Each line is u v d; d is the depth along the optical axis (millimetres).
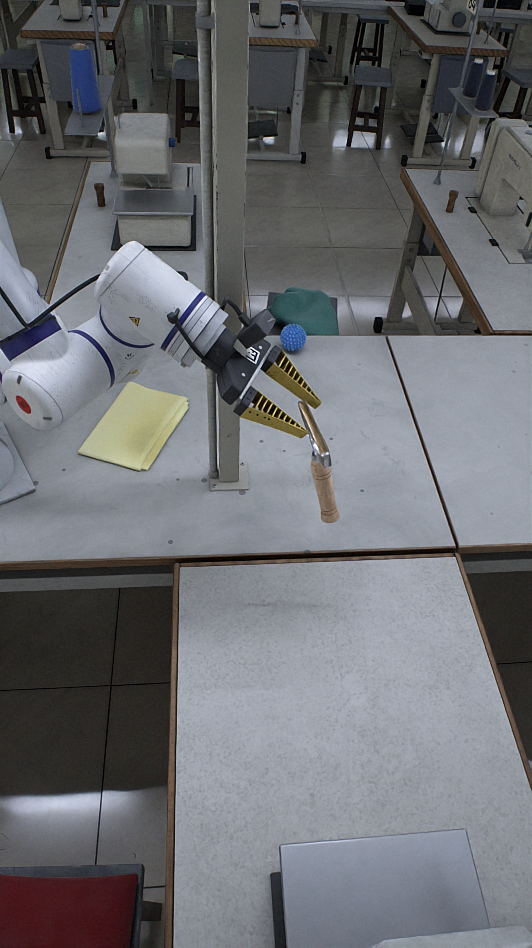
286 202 3882
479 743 964
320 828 872
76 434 1368
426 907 708
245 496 1276
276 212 3781
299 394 958
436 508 1282
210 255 931
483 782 925
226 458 1240
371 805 896
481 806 902
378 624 1095
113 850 1483
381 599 1130
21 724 1670
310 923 692
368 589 1143
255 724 966
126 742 1655
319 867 730
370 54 6334
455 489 1321
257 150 4425
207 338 855
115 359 912
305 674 1026
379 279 3318
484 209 2253
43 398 833
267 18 3832
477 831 879
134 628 1880
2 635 1840
